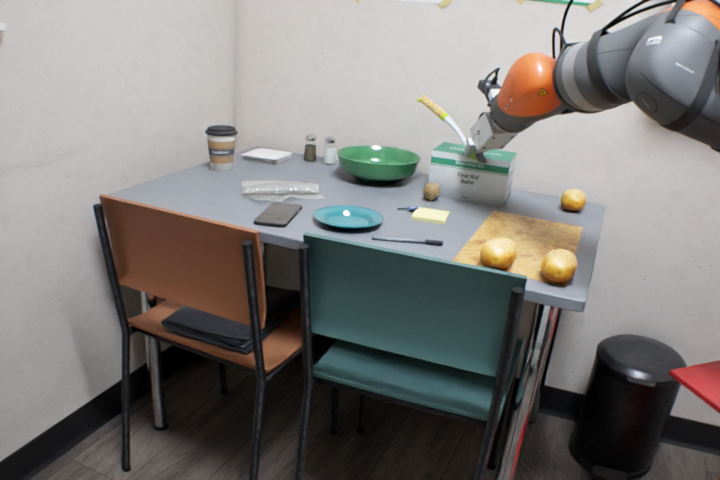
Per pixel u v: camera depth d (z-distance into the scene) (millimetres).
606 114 1588
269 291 1633
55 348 1519
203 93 1862
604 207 1646
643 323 1733
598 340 1805
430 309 1136
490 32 1635
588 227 1466
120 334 1750
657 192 1601
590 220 1521
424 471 1658
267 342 1432
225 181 1625
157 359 1646
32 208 1364
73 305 1552
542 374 1813
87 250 1560
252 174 1707
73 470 1539
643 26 943
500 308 1080
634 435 1582
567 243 1344
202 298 1302
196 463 1620
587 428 1671
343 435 1786
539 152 1694
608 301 1754
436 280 1099
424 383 1317
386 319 1185
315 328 1250
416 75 1757
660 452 1765
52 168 1394
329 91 1879
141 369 1867
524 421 1255
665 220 1616
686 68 824
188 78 1779
